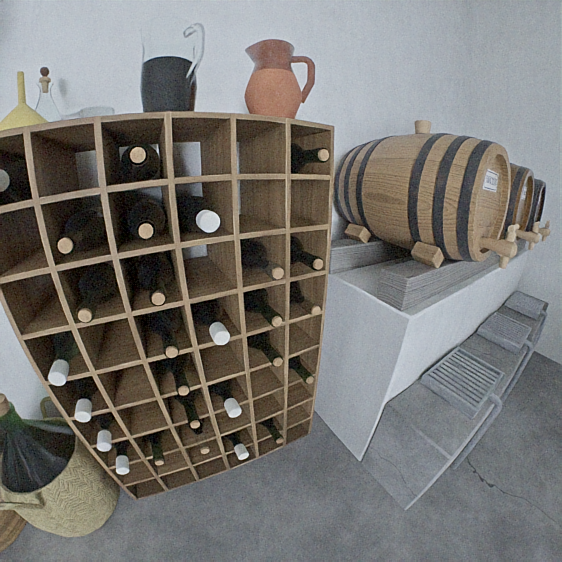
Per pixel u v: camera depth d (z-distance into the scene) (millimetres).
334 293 733
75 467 443
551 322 1062
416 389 637
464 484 592
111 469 505
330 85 716
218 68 549
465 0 840
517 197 614
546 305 1031
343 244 746
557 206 941
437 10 784
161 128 394
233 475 711
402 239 645
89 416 385
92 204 533
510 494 511
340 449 802
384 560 436
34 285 397
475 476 607
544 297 1092
